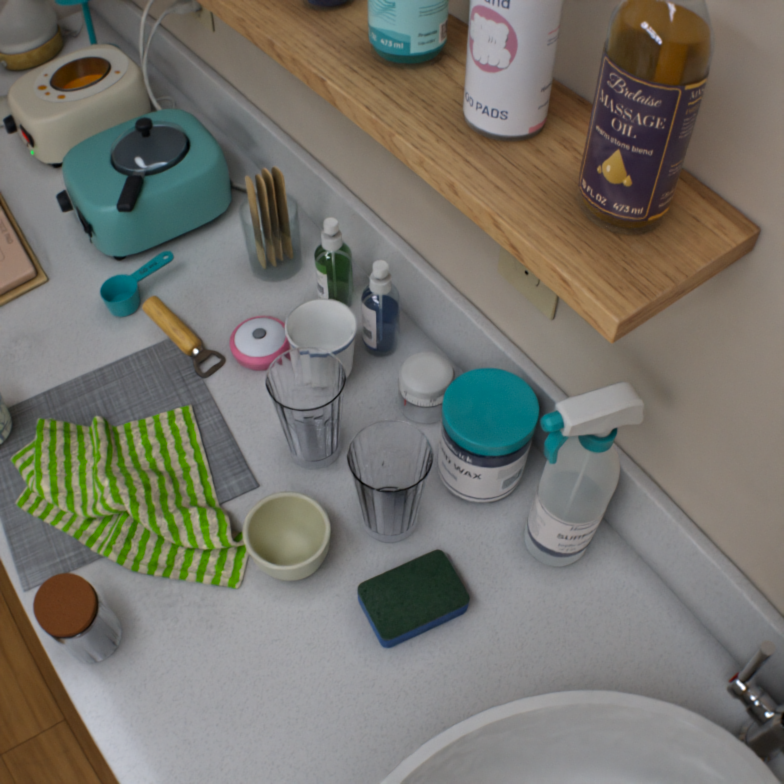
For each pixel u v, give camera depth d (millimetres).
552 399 836
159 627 797
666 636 784
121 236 1049
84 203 1027
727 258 506
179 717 742
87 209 1025
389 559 841
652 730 630
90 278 1078
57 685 1626
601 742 666
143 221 1045
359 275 1072
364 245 1031
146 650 782
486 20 488
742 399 617
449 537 855
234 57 1116
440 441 852
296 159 1072
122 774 706
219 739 730
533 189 529
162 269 1084
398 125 570
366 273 1070
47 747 1541
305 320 946
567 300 495
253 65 1076
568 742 671
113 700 750
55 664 769
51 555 838
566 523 752
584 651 779
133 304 1027
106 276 1079
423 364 909
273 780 708
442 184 548
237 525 865
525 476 897
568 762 680
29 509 866
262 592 820
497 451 786
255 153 1185
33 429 933
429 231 913
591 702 614
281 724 740
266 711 748
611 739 660
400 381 907
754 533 679
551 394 838
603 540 850
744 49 448
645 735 641
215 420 940
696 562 749
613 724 641
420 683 764
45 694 1612
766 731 660
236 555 840
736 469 663
